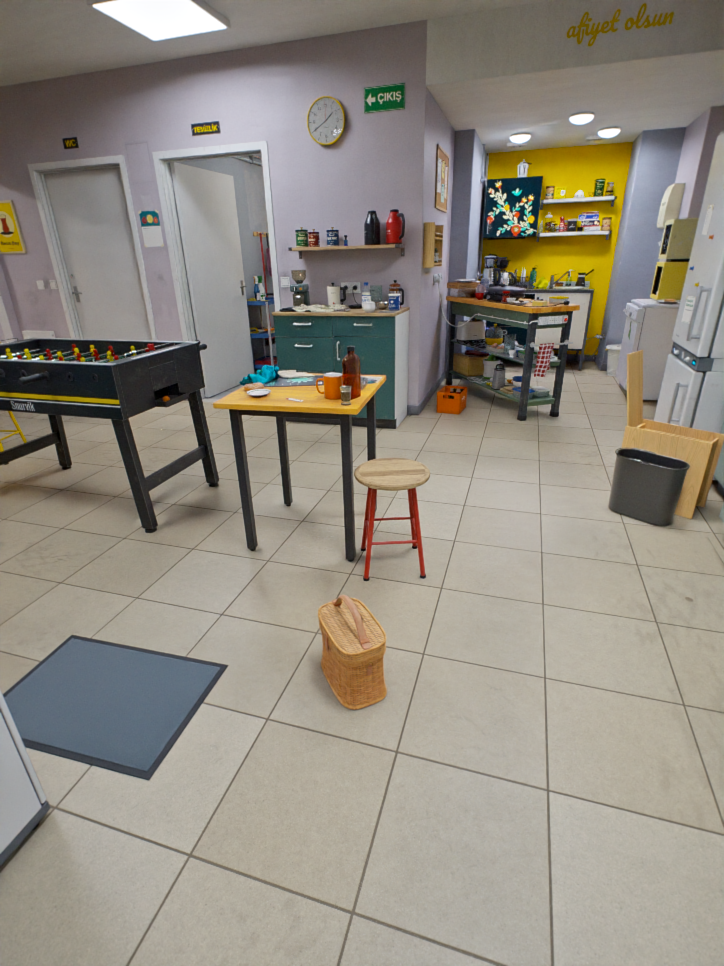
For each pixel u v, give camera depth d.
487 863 1.169
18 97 4.395
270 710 1.580
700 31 3.006
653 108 4.222
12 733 1.164
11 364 2.433
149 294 4.784
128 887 1.141
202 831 1.251
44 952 1.037
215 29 3.334
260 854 1.198
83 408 2.411
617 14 3.081
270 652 1.813
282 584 2.191
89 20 3.254
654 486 2.515
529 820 1.255
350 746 1.457
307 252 4.196
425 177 3.800
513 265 6.304
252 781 1.366
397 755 1.427
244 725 1.531
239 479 2.290
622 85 3.613
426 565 2.299
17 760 1.180
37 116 4.412
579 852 1.185
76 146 4.412
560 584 2.144
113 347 3.000
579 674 1.685
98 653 1.821
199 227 4.752
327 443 3.844
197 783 1.365
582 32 3.160
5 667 1.776
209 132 4.042
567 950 1.020
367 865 1.172
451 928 1.058
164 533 2.628
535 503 2.841
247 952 1.029
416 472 2.109
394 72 3.528
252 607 2.051
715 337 2.702
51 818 1.288
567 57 3.228
